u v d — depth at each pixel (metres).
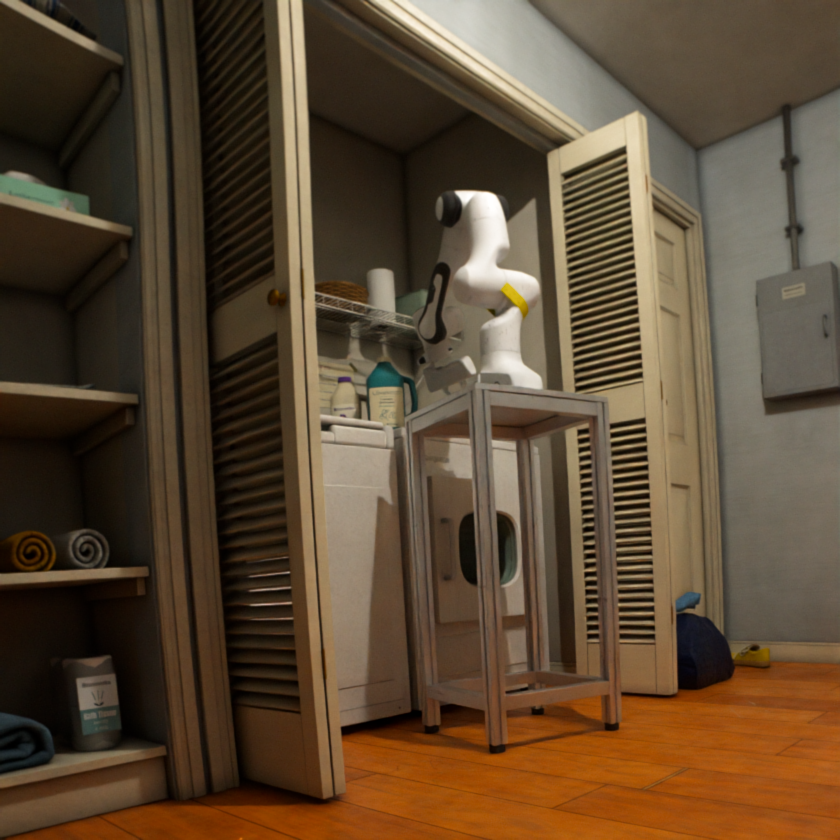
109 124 1.451
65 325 1.679
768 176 3.003
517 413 2.033
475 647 2.549
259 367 1.469
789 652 3.268
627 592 2.573
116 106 1.419
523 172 2.740
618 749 1.822
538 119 2.338
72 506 1.732
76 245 1.423
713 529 3.342
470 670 2.536
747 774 1.518
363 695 2.211
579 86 2.505
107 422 1.546
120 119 1.412
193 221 1.485
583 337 2.540
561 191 2.489
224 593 1.654
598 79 2.594
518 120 2.330
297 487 1.410
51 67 1.360
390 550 2.259
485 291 1.902
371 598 2.211
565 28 2.399
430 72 2.035
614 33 2.431
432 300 2.249
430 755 1.878
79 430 1.625
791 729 1.908
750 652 3.177
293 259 1.357
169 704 1.531
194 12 1.476
